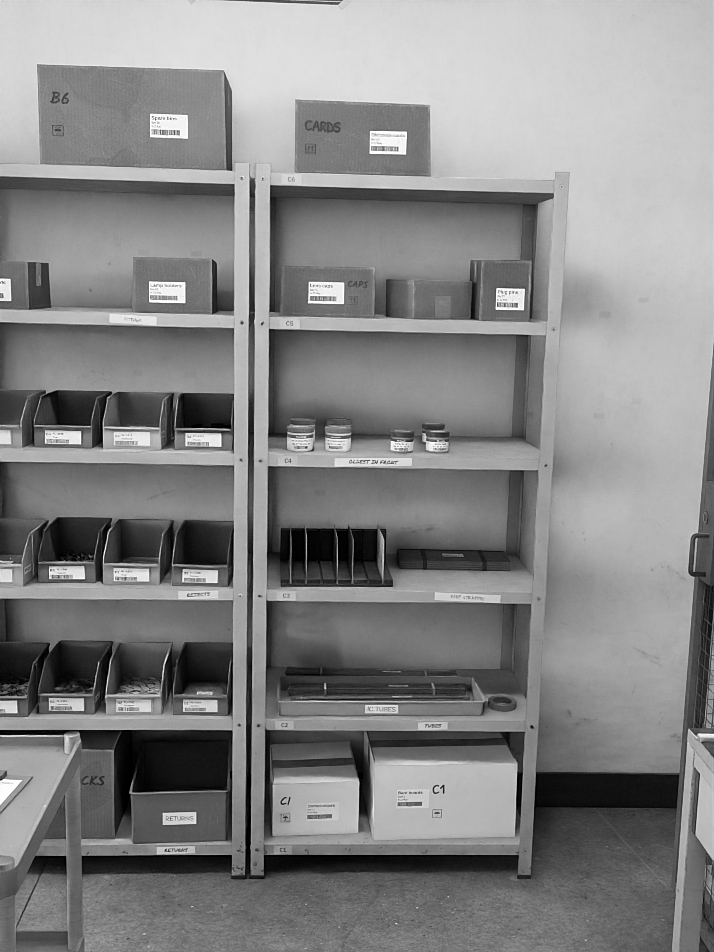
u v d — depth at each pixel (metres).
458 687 3.161
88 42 3.035
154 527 3.115
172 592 2.883
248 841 3.233
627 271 3.211
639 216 3.185
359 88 3.087
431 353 3.228
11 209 3.104
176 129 2.701
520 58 3.092
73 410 3.060
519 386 3.235
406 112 2.725
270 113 3.089
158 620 3.336
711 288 3.231
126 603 3.322
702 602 2.825
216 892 2.964
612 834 3.331
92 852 3.003
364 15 3.054
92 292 3.154
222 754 3.328
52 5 3.014
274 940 2.758
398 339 3.217
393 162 2.744
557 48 3.092
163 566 2.964
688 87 3.127
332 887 3.001
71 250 3.131
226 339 3.195
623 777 3.482
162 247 3.140
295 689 3.113
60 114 2.679
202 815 3.010
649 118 3.137
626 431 3.296
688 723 2.883
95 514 3.269
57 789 1.646
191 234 3.138
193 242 3.142
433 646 3.390
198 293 2.793
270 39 3.054
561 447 3.296
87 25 3.027
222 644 3.179
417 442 3.102
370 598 2.910
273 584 2.942
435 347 3.226
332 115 2.722
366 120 2.727
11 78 3.043
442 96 3.101
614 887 3.040
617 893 3.011
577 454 3.302
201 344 3.194
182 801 2.997
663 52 3.107
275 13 3.043
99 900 2.916
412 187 2.726
